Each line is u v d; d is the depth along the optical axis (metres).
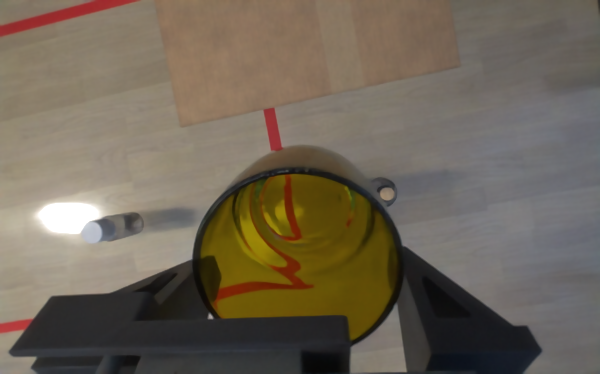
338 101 0.441
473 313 0.099
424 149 0.435
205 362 0.072
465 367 0.095
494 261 0.435
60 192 0.483
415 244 0.443
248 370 0.069
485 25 0.419
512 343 0.090
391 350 0.454
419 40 0.423
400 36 0.425
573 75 0.414
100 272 0.485
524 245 0.431
